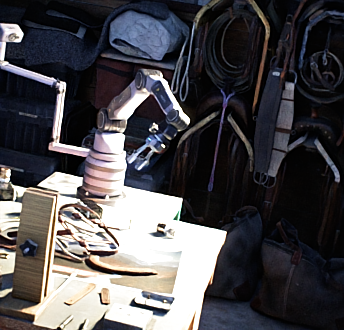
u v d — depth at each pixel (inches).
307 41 202.23
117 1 227.53
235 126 199.26
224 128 203.83
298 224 231.63
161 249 106.95
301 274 177.19
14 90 211.46
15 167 208.19
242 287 189.96
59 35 205.87
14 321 82.53
